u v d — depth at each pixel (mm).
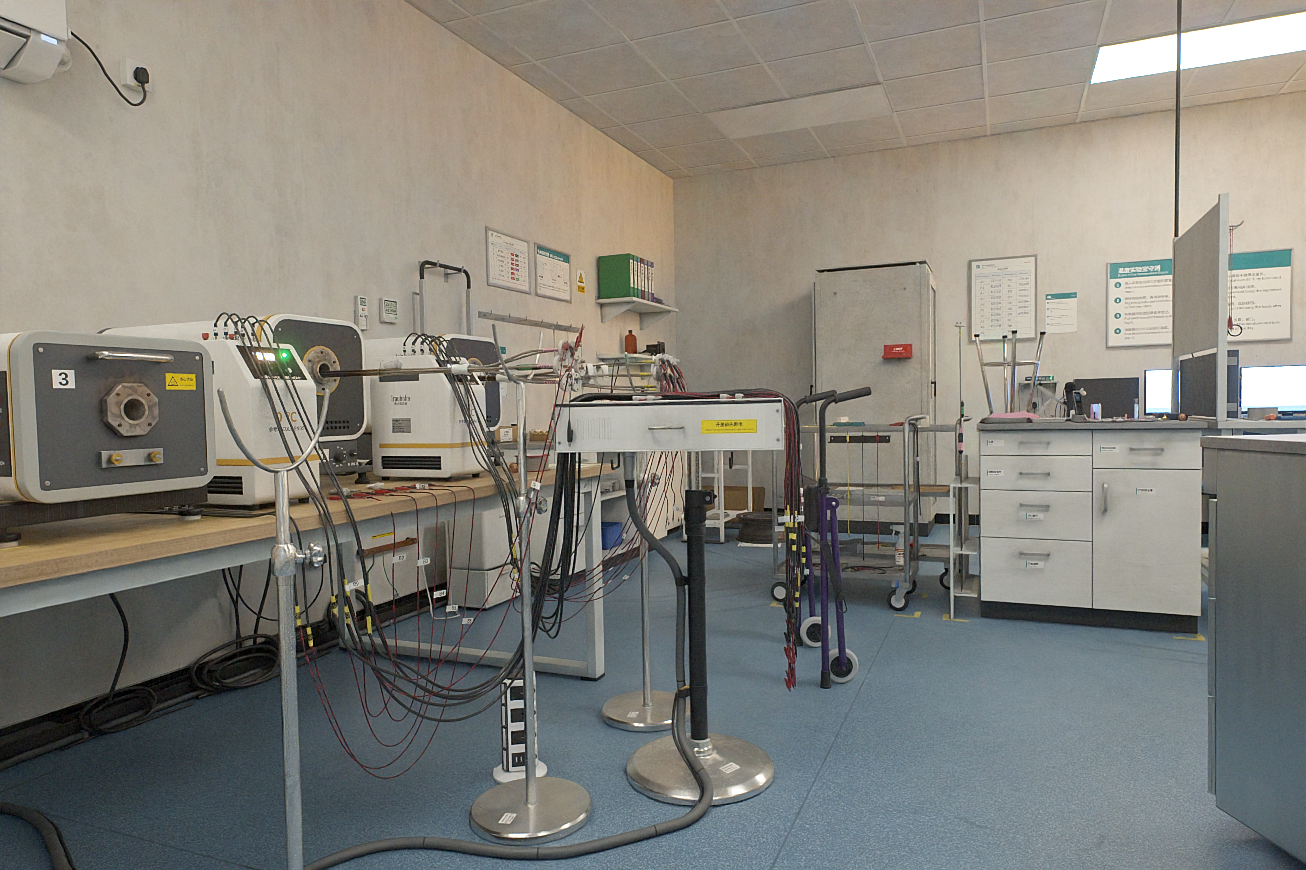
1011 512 3589
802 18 4297
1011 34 4544
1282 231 5593
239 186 3154
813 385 6206
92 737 2527
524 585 1962
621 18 4255
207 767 2305
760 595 4219
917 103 5558
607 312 5956
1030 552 3567
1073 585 3508
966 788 2087
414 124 4088
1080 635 3406
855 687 2835
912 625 3602
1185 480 3333
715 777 2085
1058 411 6169
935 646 3289
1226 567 1812
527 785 1984
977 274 6327
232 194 3126
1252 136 5634
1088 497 3470
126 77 2721
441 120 4284
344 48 3658
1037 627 3536
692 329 7270
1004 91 5380
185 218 2947
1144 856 1768
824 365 6165
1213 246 3369
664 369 2454
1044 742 2357
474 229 4546
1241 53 4844
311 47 3485
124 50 2749
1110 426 3396
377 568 3837
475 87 4561
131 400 1472
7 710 2425
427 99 4181
